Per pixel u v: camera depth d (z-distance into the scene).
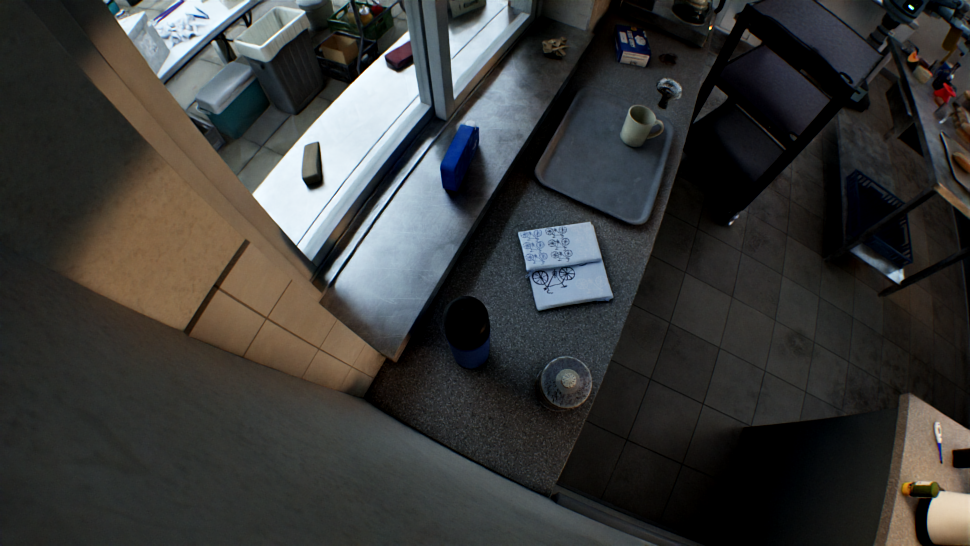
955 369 1.697
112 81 0.240
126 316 0.196
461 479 0.442
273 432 0.205
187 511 0.081
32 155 0.121
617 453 1.569
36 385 0.071
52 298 0.125
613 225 0.952
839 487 0.887
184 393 0.162
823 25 1.261
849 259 1.991
